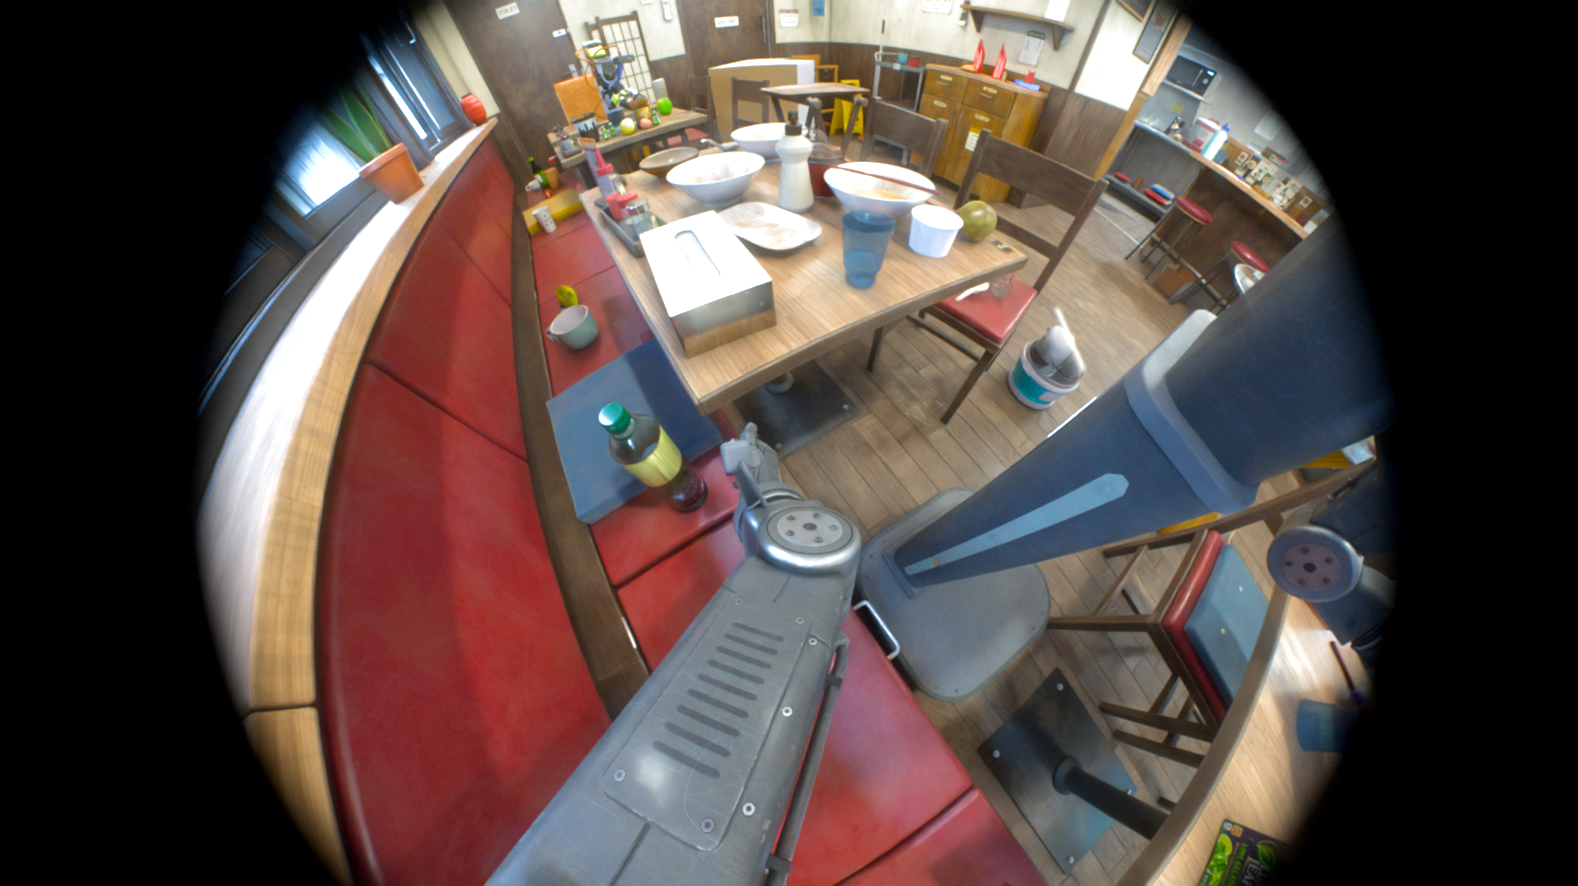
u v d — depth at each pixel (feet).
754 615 0.442
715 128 8.066
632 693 1.512
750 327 1.239
